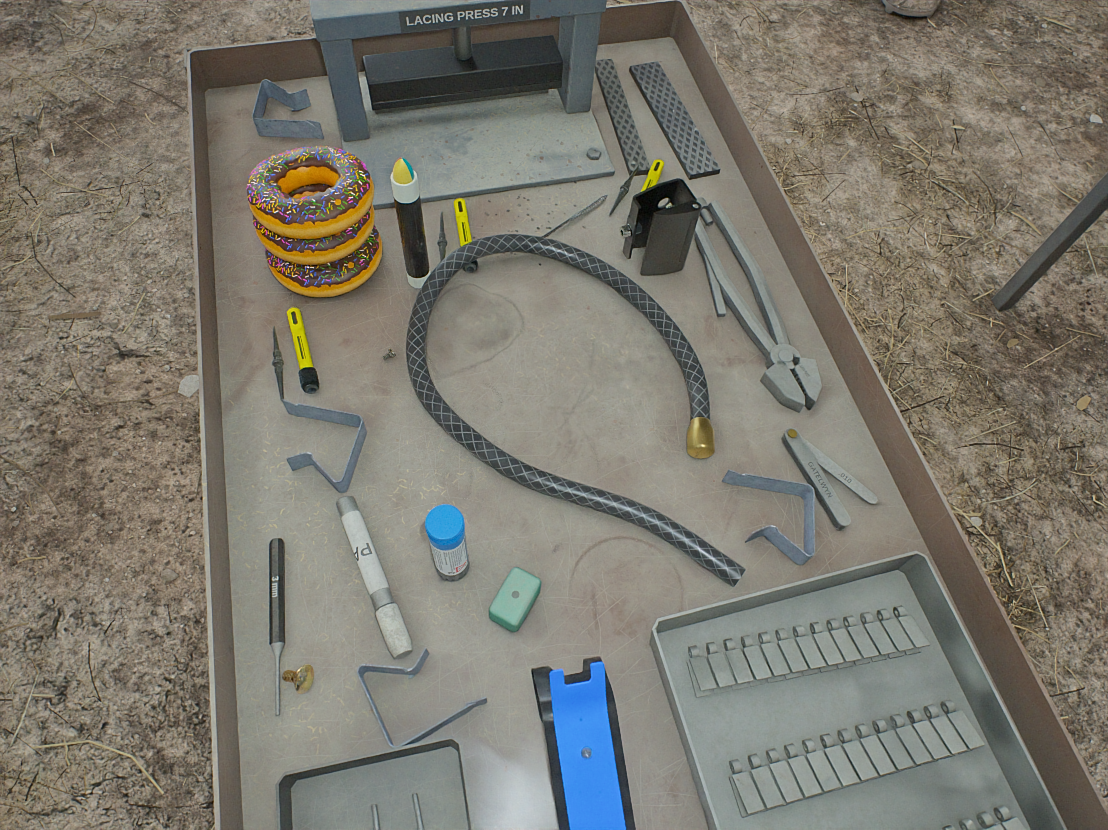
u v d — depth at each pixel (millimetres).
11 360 1578
